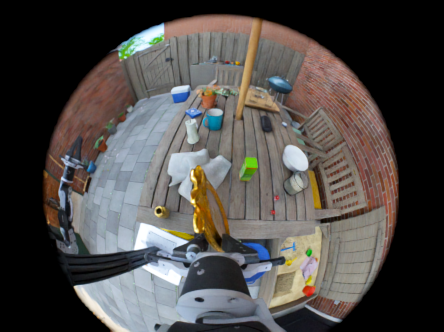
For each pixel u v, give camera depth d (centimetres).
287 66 98.4
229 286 5.4
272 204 41.6
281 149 51.9
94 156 121.0
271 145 52.1
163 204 39.2
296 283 74.9
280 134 56.3
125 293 63.1
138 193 113.5
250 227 38.2
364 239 30.4
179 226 36.9
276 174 46.3
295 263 83.2
